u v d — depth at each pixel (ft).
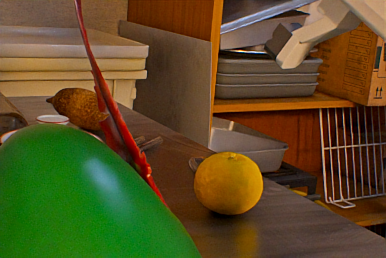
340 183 6.835
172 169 2.562
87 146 1.263
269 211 2.188
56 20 5.838
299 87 5.687
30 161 1.201
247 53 5.432
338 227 2.096
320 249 1.909
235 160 2.096
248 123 7.210
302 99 5.669
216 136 5.549
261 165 5.860
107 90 1.462
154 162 2.635
